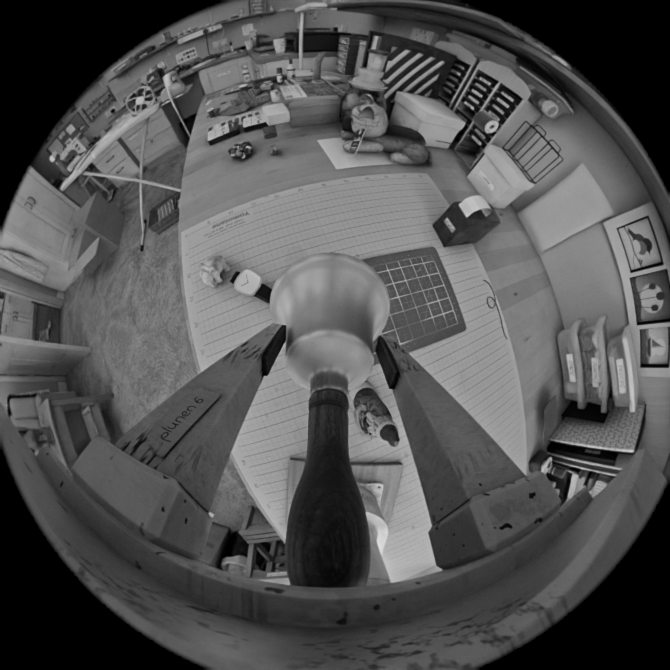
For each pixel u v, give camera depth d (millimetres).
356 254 334
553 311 390
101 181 824
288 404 297
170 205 950
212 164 334
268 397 295
